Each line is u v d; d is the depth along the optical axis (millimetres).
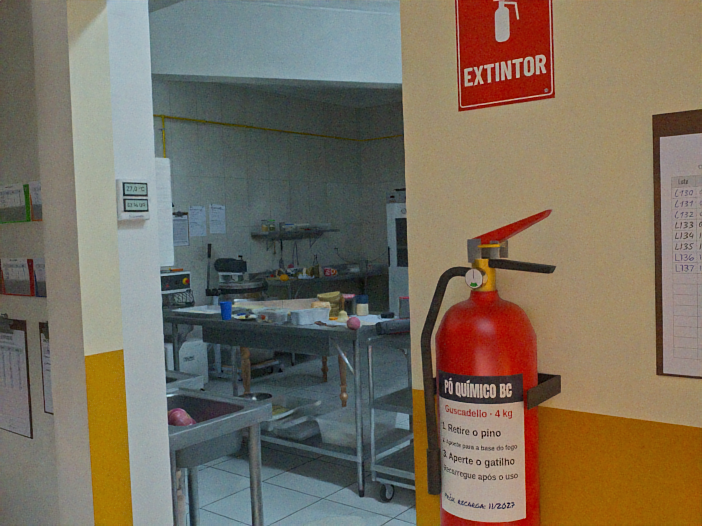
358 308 4174
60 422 1625
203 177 7033
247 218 7508
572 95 936
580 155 934
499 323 891
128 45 1688
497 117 1005
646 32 873
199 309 4731
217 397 2279
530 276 988
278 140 7881
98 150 1570
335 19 4946
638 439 908
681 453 876
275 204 7844
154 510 1747
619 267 911
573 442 963
